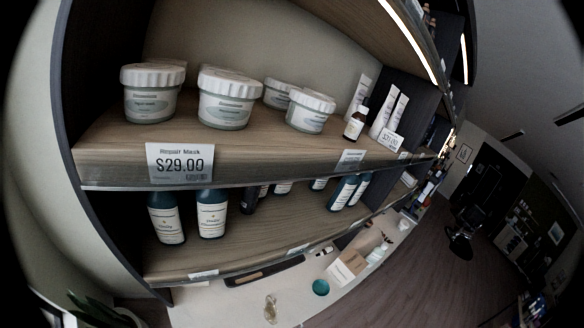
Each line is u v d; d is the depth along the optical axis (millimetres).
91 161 78
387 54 450
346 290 577
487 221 4155
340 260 590
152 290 209
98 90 98
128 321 294
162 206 219
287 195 582
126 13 97
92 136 85
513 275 1311
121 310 321
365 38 404
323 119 292
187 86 318
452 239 2457
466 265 1806
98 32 60
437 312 1030
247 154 177
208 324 307
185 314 301
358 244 849
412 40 252
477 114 2791
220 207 297
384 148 418
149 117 141
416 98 510
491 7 370
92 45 59
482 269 1689
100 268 328
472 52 444
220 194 285
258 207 487
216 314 351
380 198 629
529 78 505
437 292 1317
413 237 2308
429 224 2801
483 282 1365
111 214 135
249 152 178
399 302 1212
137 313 460
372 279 1475
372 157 342
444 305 1107
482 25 616
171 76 139
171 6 198
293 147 226
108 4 52
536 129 857
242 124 213
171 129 156
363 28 338
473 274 1584
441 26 377
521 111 1017
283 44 382
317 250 745
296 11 342
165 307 642
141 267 193
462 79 777
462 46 458
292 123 292
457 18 314
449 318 904
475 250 2261
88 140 79
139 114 132
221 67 271
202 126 188
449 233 2611
